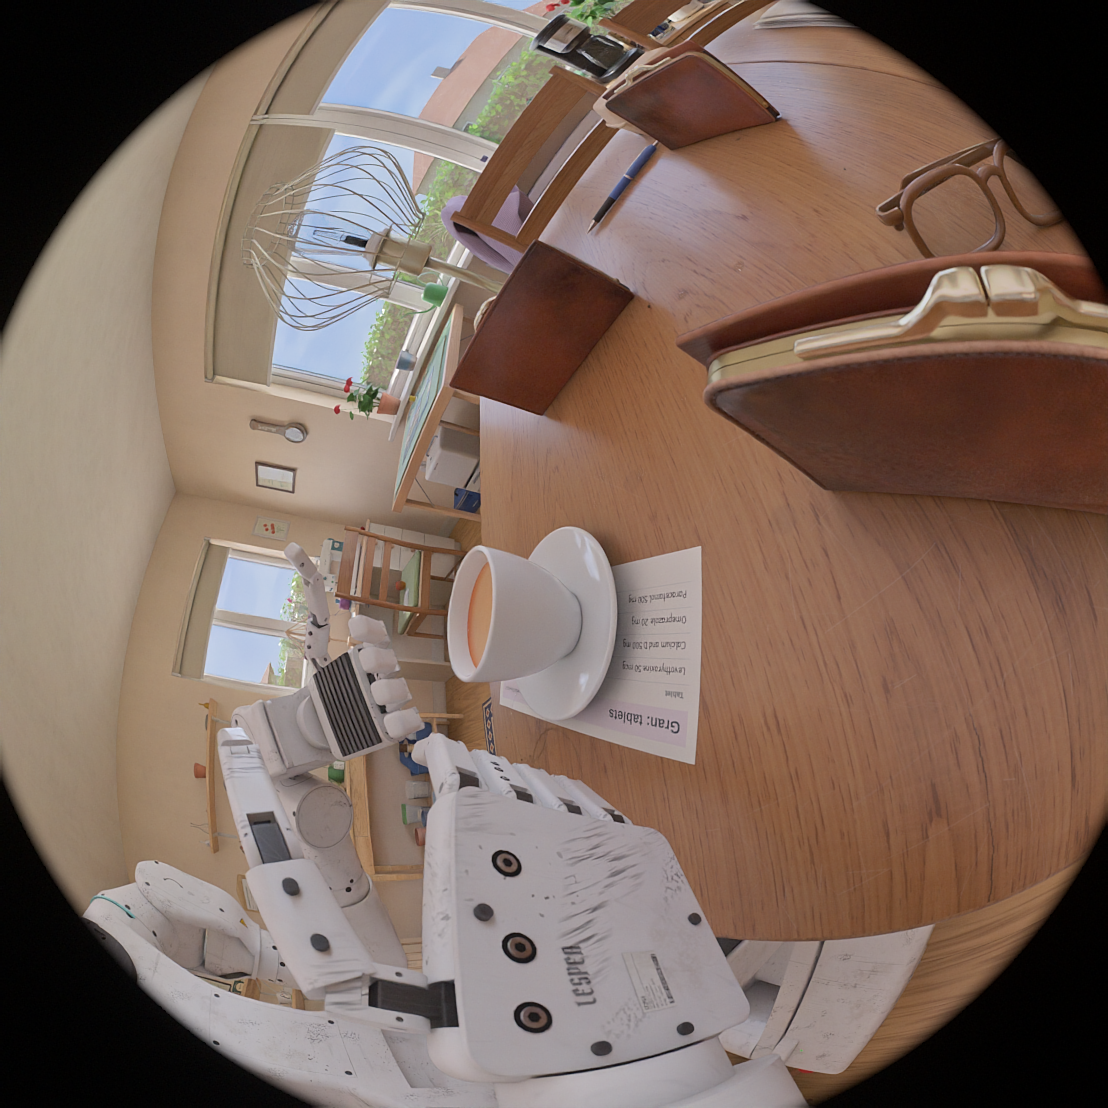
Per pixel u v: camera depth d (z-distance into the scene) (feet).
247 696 6.640
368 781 7.266
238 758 0.273
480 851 0.260
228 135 1.720
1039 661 0.176
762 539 0.508
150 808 3.891
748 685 0.484
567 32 1.428
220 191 2.544
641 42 0.815
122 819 3.185
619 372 0.868
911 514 0.334
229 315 4.601
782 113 0.432
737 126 0.541
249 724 0.883
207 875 3.958
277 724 0.866
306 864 0.190
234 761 0.265
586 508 0.891
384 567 6.618
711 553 0.581
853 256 0.382
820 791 0.358
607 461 0.852
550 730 0.857
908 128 0.186
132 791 3.761
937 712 0.269
